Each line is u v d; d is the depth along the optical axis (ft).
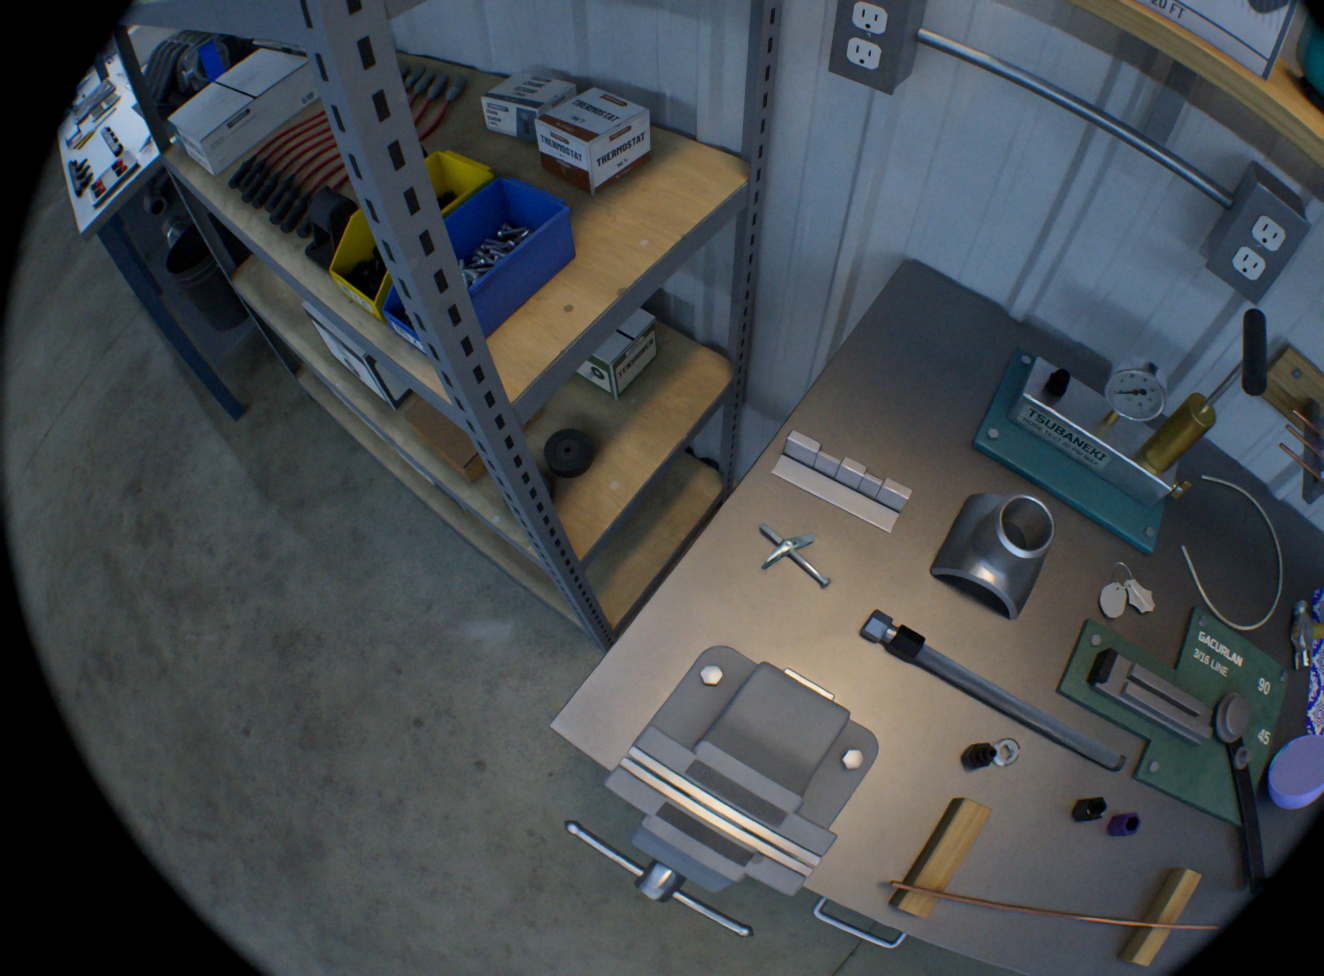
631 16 2.441
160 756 3.584
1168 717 1.508
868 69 1.821
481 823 3.854
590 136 2.302
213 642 4.303
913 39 1.753
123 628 4.169
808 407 2.182
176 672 4.075
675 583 1.860
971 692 1.693
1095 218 1.949
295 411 5.597
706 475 5.049
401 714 4.238
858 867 1.427
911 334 2.362
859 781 1.526
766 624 1.804
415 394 3.674
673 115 2.787
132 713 3.728
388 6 0.874
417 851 3.659
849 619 1.814
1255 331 1.370
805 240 2.925
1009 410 2.122
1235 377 1.470
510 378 2.038
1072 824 1.446
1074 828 1.438
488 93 2.622
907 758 1.596
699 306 3.687
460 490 3.367
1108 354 2.320
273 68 2.889
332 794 3.797
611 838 3.881
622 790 1.194
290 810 3.644
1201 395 1.671
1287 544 1.909
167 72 3.448
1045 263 2.164
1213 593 1.822
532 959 3.277
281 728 4.017
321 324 3.307
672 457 3.578
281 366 5.878
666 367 3.816
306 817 3.642
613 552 4.702
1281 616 1.746
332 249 2.325
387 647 4.510
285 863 3.364
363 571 4.823
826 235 2.832
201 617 4.405
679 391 3.733
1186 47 0.827
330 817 3.686
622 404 3.678
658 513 4.874
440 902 3.450
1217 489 2.047
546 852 3.783
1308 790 1.140
